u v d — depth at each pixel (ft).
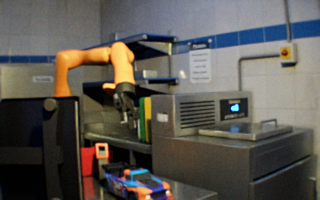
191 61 7.860
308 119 5.492
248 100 6.417
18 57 9.480
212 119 5.723
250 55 6.494
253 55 6.368
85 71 10.950
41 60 9.964
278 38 5.933
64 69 4.761
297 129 5.357
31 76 7.451
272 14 5.995
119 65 4.134
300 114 5.628
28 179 2.716
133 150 6.631
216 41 7.206
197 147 4.795
